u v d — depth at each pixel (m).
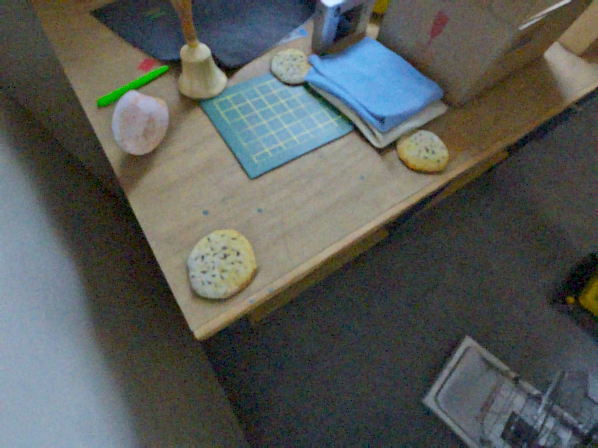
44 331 0.339
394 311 1.225
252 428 1.005
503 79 0.535
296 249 0.355
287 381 1.077
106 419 0.359
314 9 0.561
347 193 0.397
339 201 0.390
